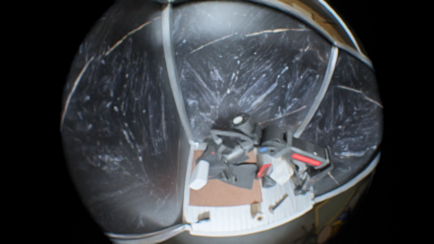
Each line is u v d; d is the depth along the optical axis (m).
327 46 0.196
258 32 0.256
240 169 0.573
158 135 0.298
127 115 0.158
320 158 0.178
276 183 0.469
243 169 0.572
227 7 0.185
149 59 0.205
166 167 0.329
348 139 0.203
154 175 0.242
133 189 0.136
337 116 0.295
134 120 0.184
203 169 0.278
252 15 0.205
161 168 0.292
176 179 0.400
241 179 0.525
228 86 0.430
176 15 0.191
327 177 0.303
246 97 0.471
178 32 0.248
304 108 0.512
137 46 0.137
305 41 0.234
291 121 0.594
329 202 0.597
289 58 0.315
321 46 0.215
